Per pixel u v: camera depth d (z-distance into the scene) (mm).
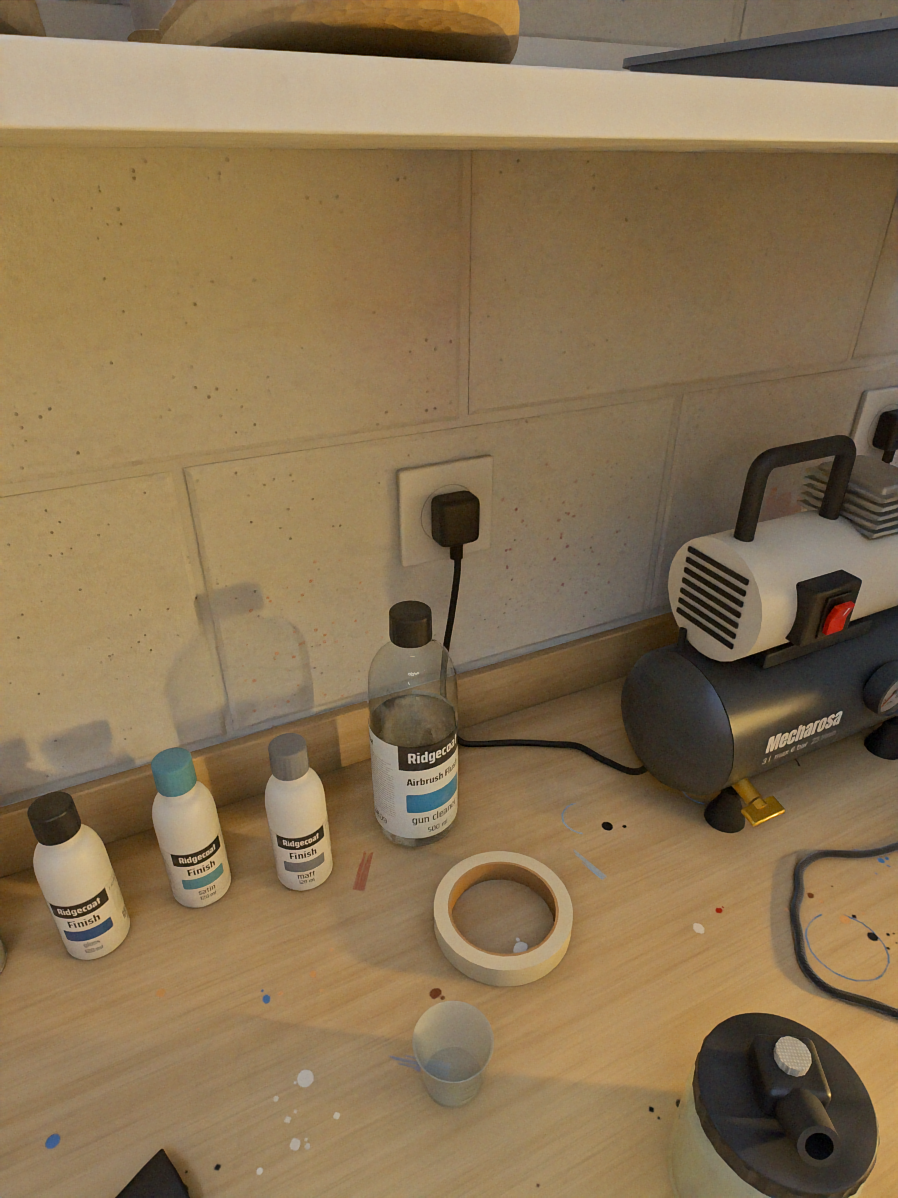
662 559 769
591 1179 410
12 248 413
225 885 564
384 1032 479
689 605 581
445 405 578
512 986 505
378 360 537
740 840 614
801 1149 326
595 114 210
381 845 609
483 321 559
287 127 178
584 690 787
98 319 448
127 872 585
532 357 592
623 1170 414
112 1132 429
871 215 680
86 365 456
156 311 459
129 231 434
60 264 427
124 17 380
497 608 699
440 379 565
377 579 624
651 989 504
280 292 486
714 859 598
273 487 546
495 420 607
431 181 496
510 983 503
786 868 590
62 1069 459
